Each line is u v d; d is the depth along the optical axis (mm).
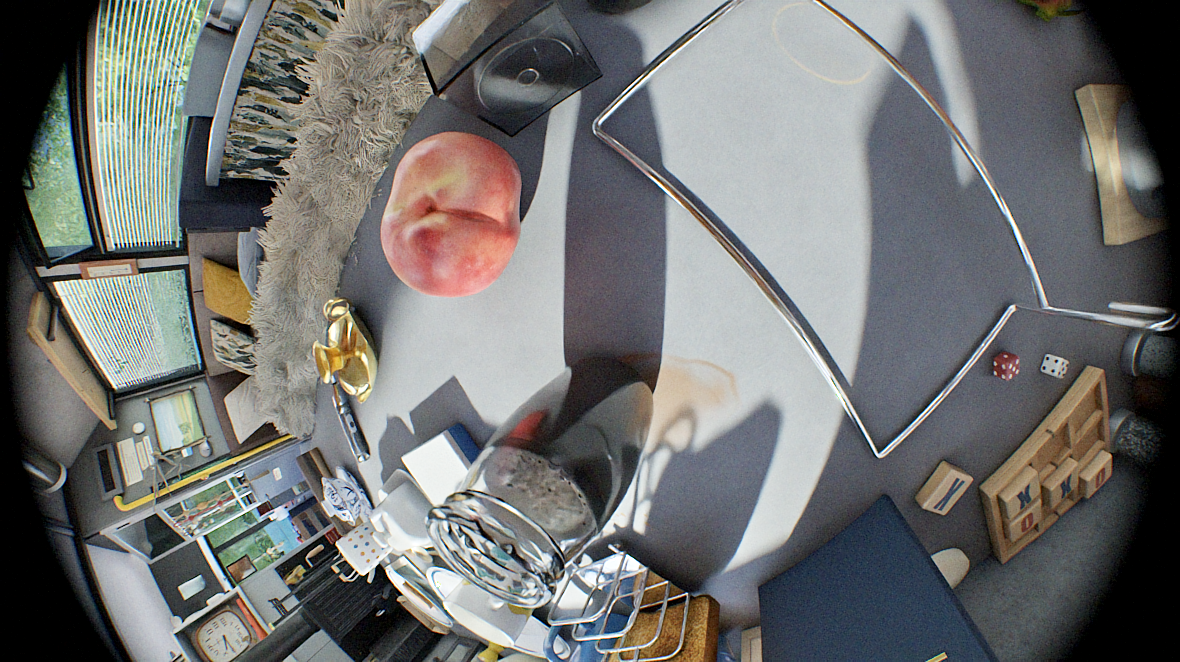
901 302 120
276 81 358
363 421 312
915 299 115
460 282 141
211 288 750
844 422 142
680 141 150
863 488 140
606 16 143
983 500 89
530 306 197
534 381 206
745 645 169
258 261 788
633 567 196
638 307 175
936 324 110
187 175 310
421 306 231
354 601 654
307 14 285
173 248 548
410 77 178
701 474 179
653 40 139
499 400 219
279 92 390
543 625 263
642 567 194
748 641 172
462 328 219
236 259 894
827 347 142
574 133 168
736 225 150
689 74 138
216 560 764
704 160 148
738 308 157
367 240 248
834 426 145
